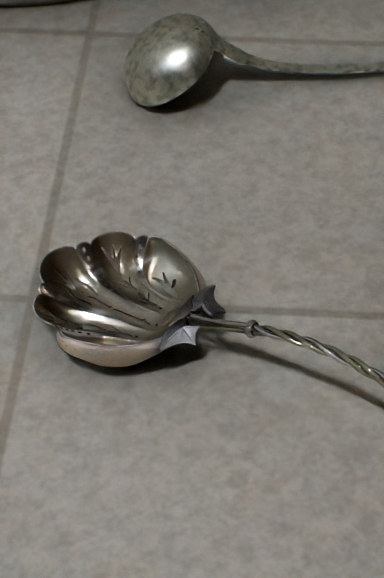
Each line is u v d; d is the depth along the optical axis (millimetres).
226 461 480
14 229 555
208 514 466
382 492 470
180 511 467
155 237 532
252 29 635
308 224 553
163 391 500
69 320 519
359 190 565
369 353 510
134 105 602
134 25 639
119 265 541
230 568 452
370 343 513
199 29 590
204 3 648
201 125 593
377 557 454
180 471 477
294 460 479
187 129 592
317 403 495
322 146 583
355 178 570
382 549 456
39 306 513
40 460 482
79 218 558
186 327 496
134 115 598
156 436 487
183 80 585
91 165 578
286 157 579
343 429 487
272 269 538
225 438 486
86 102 604
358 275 535
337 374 503
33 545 460
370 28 633
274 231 551
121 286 531
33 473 478
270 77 613
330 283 532
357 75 612
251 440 485
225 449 483
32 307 528
